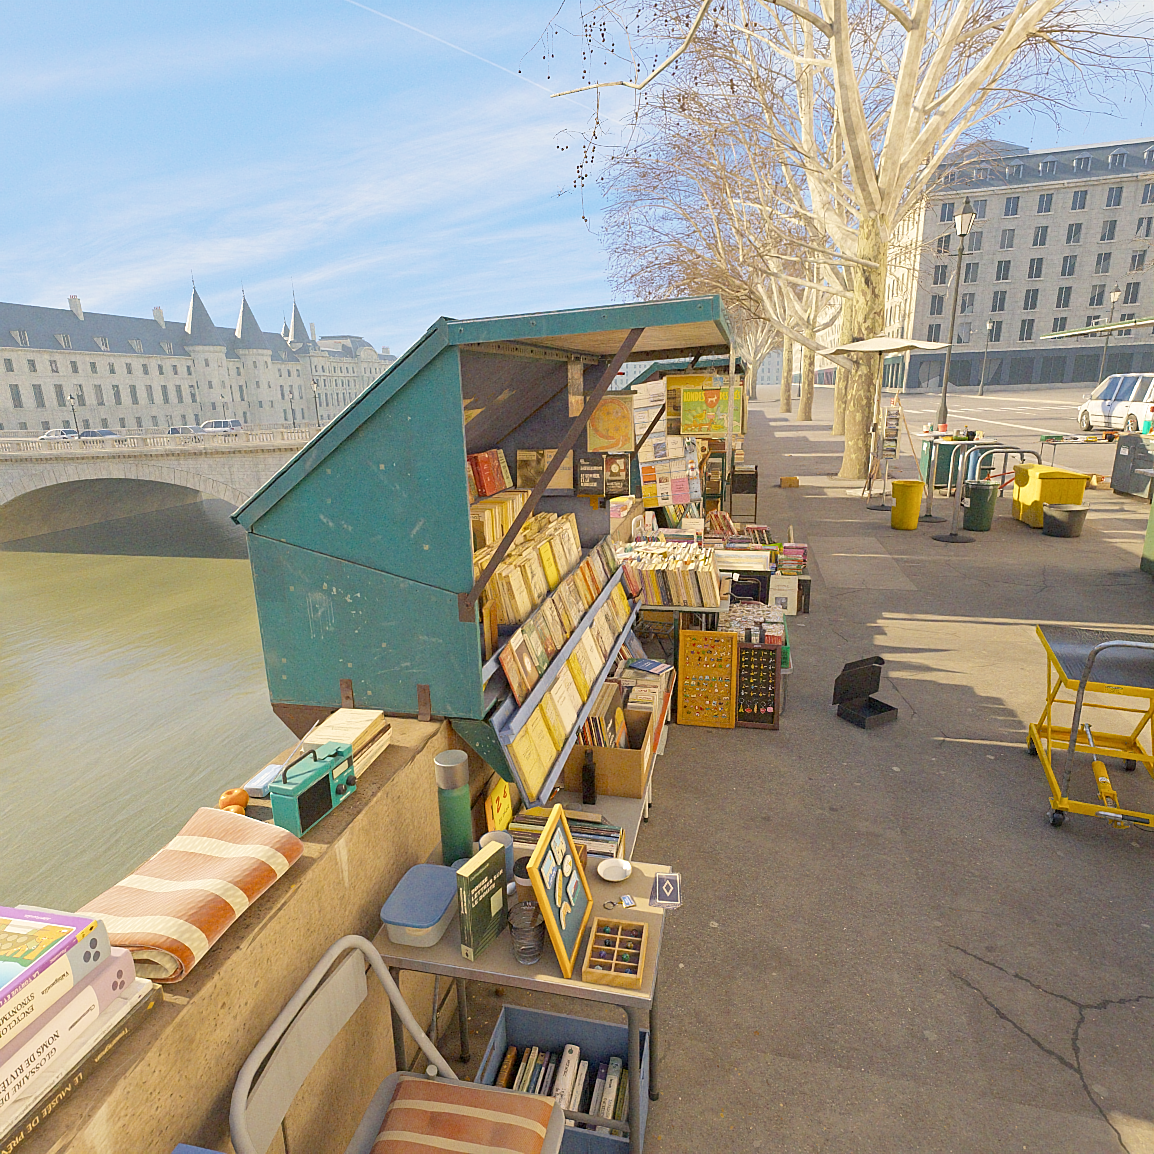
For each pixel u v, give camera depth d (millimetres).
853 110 11364
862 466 13328
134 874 1356
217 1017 1190
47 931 1040
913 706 4098
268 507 1985
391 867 1764
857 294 12918
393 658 2038
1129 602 5849
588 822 2392
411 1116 1359
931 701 4156
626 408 3564
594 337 2475
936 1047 2033
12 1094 935
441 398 1817
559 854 1520
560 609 2746
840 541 8300
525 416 3730
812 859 2816
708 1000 2192
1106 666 2966
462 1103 1379
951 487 11048
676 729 3889
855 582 6614
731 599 4944
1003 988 2222
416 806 1888
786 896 2619
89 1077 1020
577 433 1749
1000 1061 1992
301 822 1521
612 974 1416
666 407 3623
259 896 1361
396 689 2063
